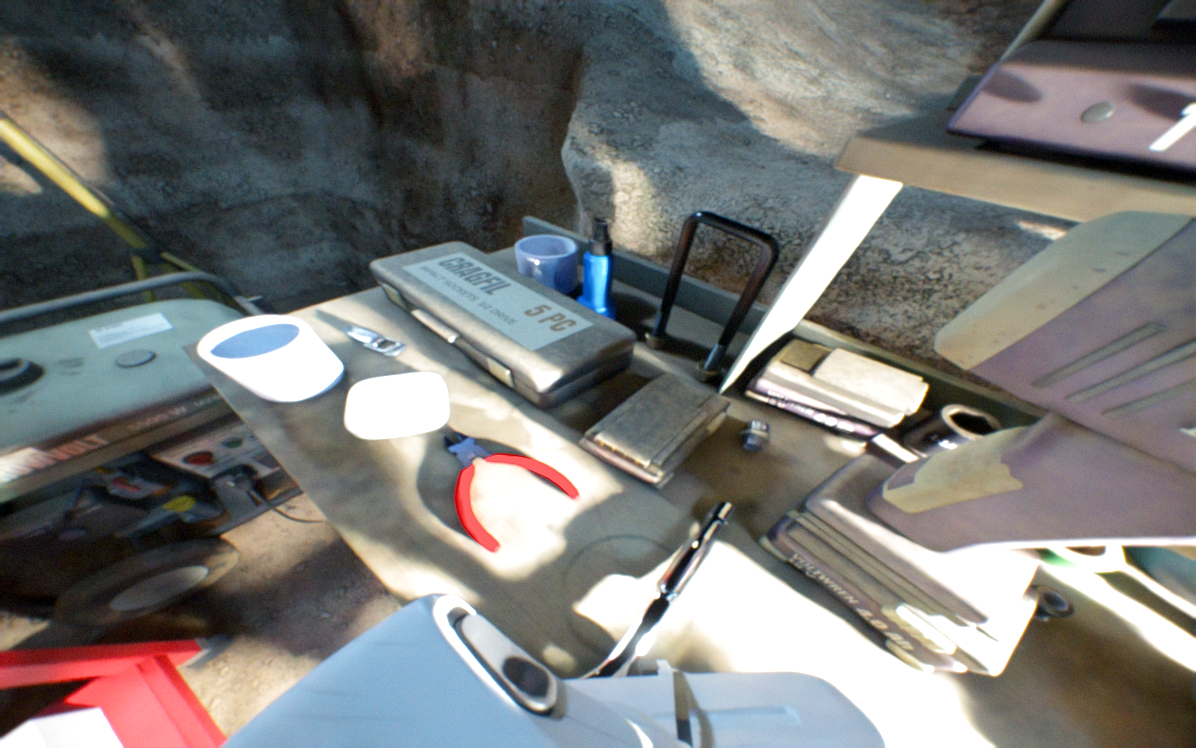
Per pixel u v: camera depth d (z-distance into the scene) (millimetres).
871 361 347
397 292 413
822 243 237
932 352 447
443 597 101
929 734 206
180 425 704
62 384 661
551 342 342
